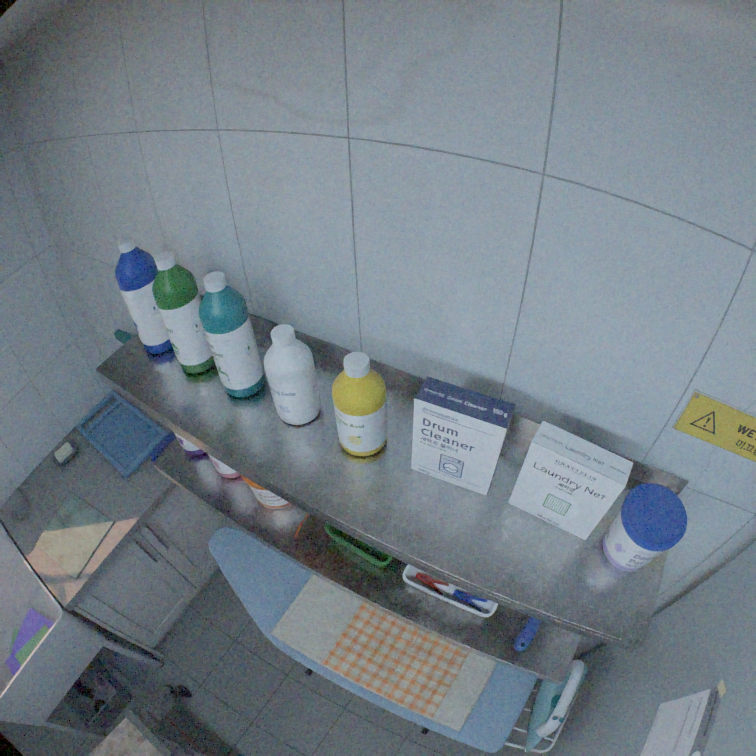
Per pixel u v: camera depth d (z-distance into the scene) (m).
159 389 0.810
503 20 0.355
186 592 1.776
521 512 0.636
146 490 1.429
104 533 1.291
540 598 0.541
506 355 0.653
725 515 0.609
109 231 1.005
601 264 0.489
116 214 0.937
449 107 0.455
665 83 0.318
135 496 1.409
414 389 0.795
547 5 0.322
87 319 1.516
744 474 0.543
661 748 0.459
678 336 0.488
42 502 1.351
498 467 0.692
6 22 0.424
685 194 0.381
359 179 0.579
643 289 0.479
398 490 0.668
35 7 0.433
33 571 1.152
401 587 0.893
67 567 1.182
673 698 0.539
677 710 0.498
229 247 0.805
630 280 0.481
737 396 0.483
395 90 0.468
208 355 0.826
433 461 0.653
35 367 1.366
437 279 0.628
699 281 0.431
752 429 0.491
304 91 0.520
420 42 0.412
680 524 0.498
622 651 0.913
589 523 0.570
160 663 1.673
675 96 0.321
